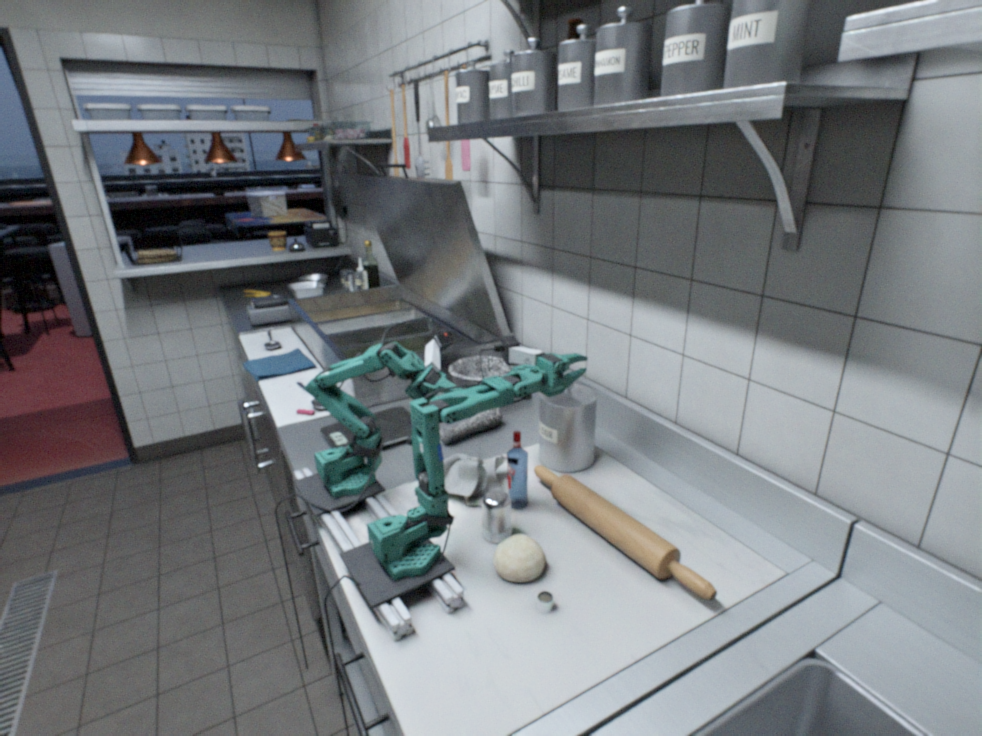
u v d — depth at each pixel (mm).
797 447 905
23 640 1901
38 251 5078
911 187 694
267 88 2895
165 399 2955
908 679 692
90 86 2550
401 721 656
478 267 1529
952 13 409
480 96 1250
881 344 761
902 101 684
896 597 789
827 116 763
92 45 2379
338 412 1001
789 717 735
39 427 3431
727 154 910
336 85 2720
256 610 2001
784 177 834
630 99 849
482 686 697
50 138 2405
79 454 3100
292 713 1626
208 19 2548
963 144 640
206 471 2901
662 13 968
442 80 1736
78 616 1993
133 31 2432
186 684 1724
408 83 1966
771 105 583
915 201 693
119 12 2390
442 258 1742
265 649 1841
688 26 731
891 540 787
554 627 781
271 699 1670
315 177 9703
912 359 731
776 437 936
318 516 1015
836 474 856
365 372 971
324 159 2927
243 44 2640
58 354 4734
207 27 2555
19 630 1939
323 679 1730
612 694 682
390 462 1210
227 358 3045
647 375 1184
